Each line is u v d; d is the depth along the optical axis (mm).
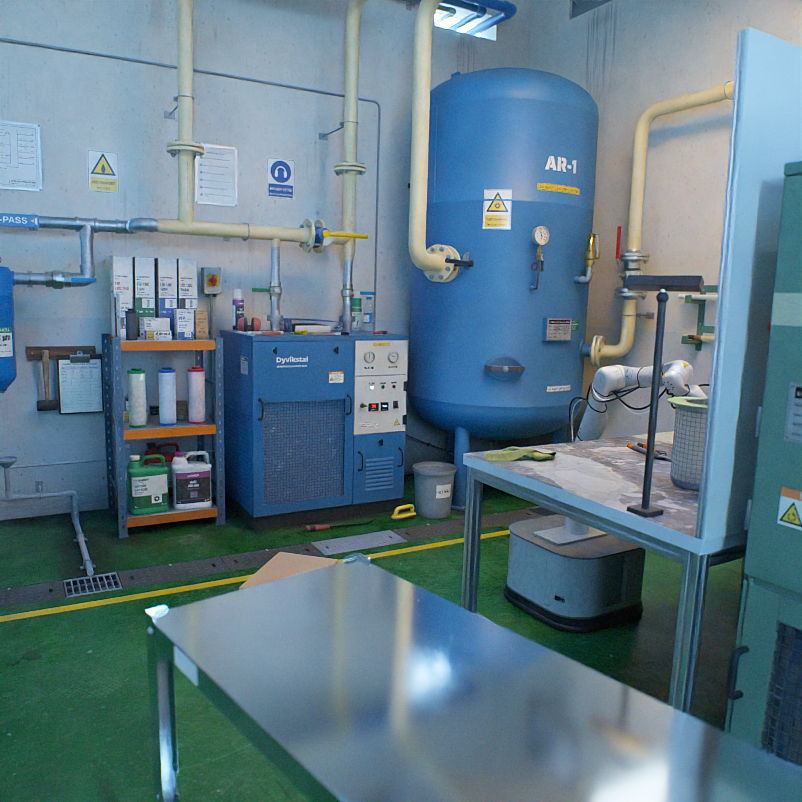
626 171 4170
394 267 4591
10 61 3359
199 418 3600
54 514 3768
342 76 4221
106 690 2114
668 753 778
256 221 4093
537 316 3834
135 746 1854
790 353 1269
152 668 1081
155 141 3752
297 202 4200
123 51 3605
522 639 1044
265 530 3632
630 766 755
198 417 3597
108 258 3723
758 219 1370
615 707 869
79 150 3575
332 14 4132
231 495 3940
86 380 3707
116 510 3880
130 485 3477
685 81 3765
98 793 1667
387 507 3999
